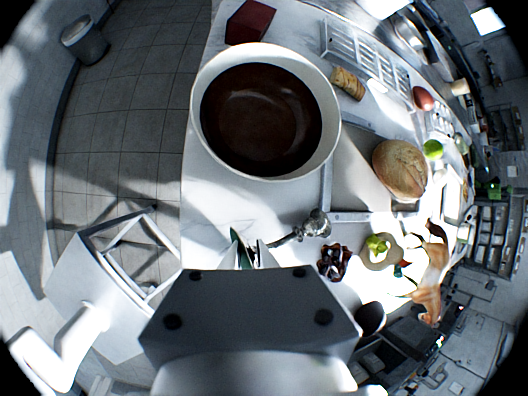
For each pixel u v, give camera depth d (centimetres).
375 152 25.0
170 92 98.0
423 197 33.1
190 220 21.0
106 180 90.2
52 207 74.9
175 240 103.7
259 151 21.8
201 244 21.4
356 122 25.1
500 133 118.9
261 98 21.6
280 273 7.3
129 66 87.4
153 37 89.2
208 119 19.0
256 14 16.5
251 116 21.4
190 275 6.7
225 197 21.9
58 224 77.5
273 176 19.1
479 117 72.4
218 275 7.1
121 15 75.1
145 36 87.1
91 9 43.3
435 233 24.4
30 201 50.2
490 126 144.8
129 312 34.0
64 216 79.6
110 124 88.4
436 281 19.8
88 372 69.4
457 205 42.4
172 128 100.3
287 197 23.8
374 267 22.7
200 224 21.3
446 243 20.8
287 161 21.8
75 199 82.9
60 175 77.5
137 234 97.2
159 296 101.1
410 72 32.4
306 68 17.6
